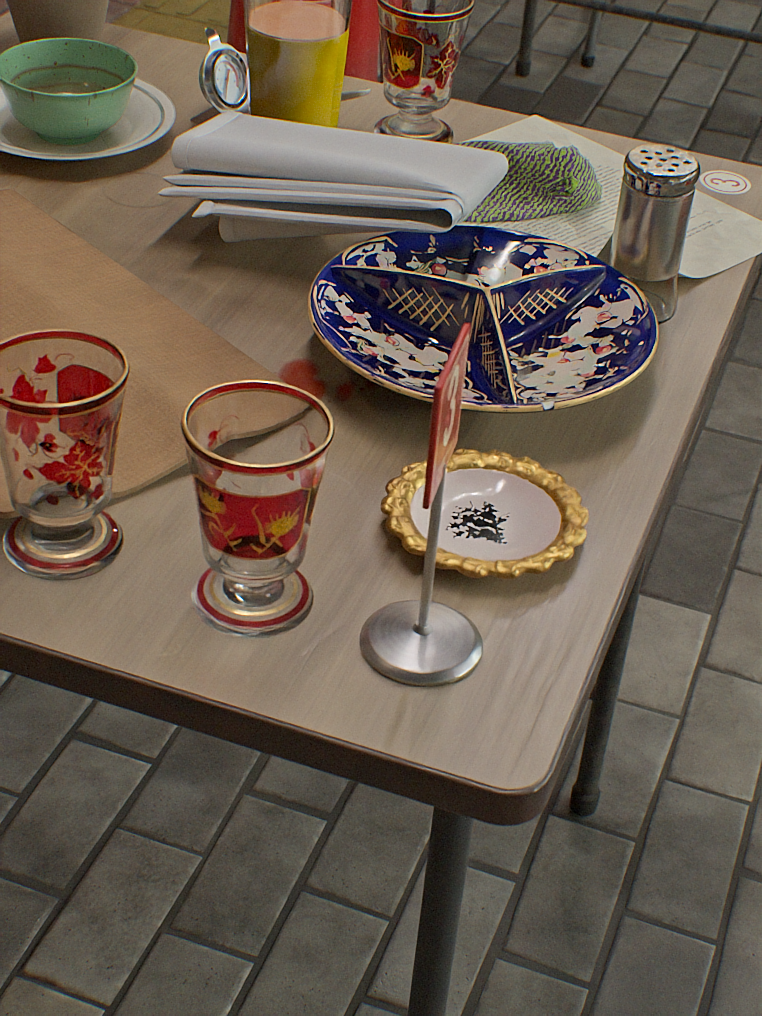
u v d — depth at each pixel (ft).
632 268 4.035
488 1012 5.477
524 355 3.892
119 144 4.634
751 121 11.124
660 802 6.262
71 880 5.774
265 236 4.182
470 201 3.980
